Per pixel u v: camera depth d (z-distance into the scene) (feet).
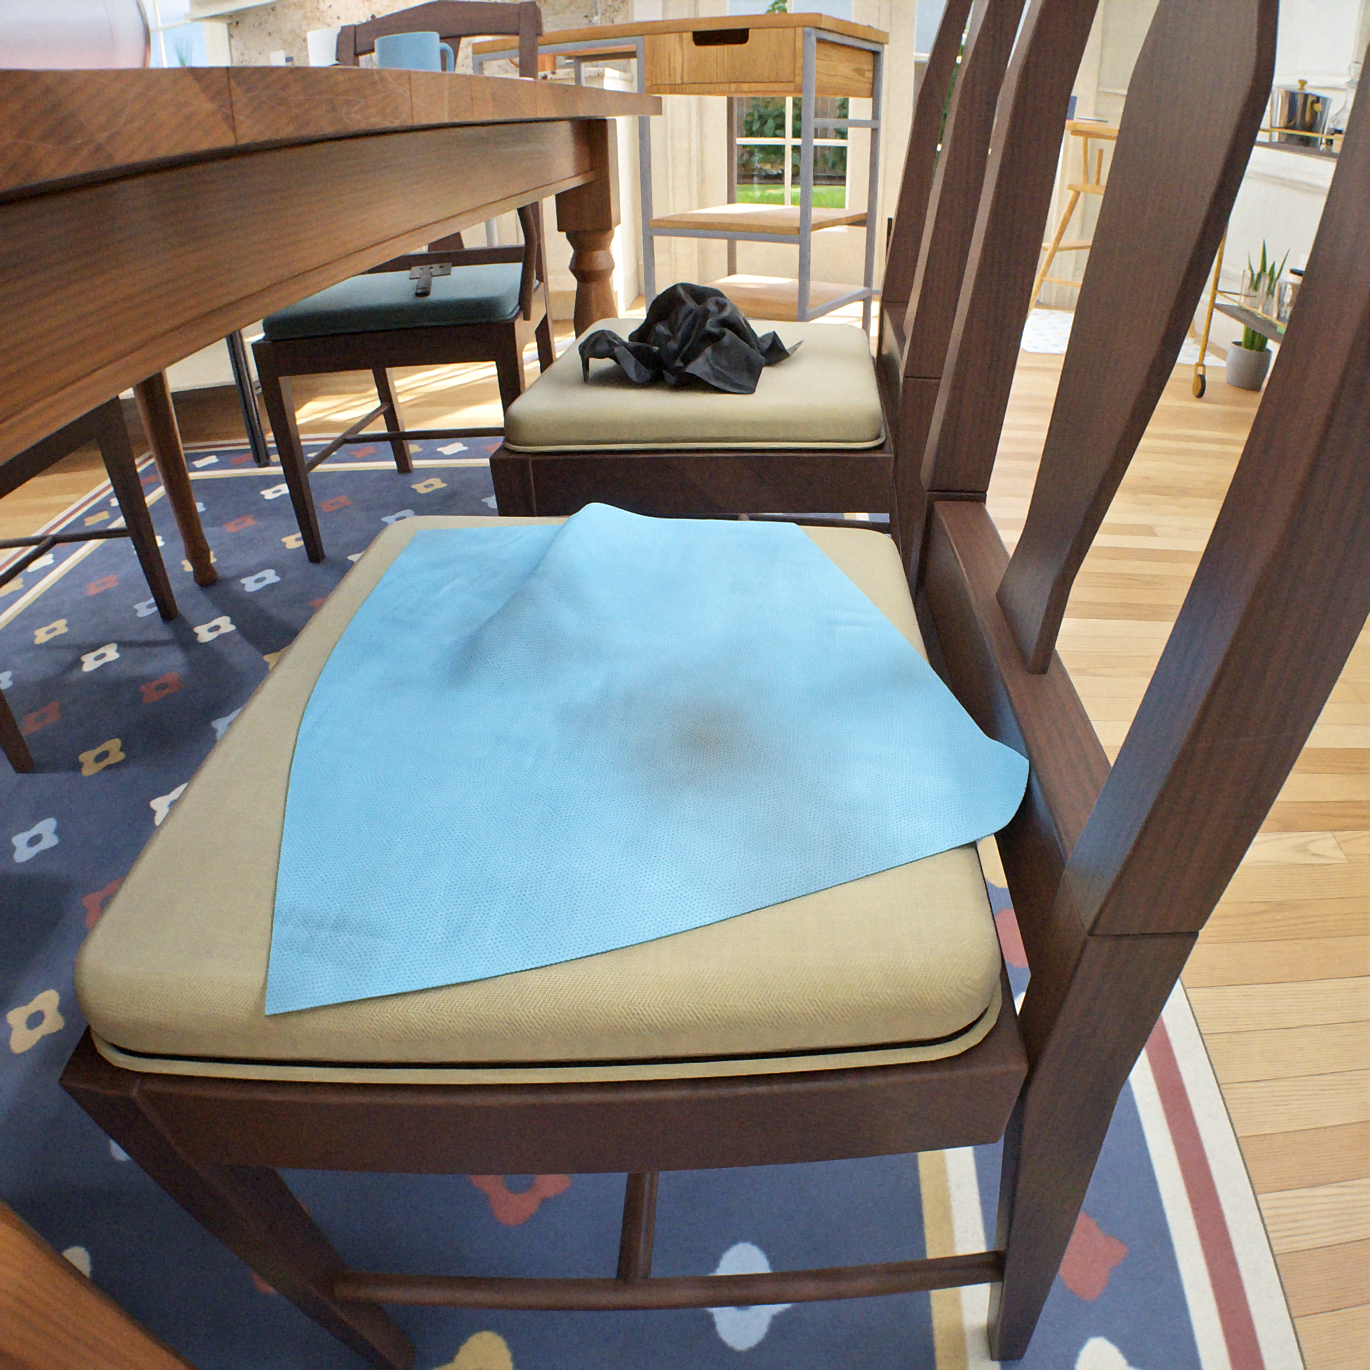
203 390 8.933
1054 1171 1.249
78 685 4.168
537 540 1.940
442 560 1.857
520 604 1.558
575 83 8.321
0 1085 2.300
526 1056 1.022
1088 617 4.801
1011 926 3.027
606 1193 2.248
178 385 6.355
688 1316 1.984
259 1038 0.980
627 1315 1.980
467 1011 0.988
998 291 1.666
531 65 4.863
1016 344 1.727
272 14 9.684
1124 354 1.132
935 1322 1.968
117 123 0.612
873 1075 1.069
